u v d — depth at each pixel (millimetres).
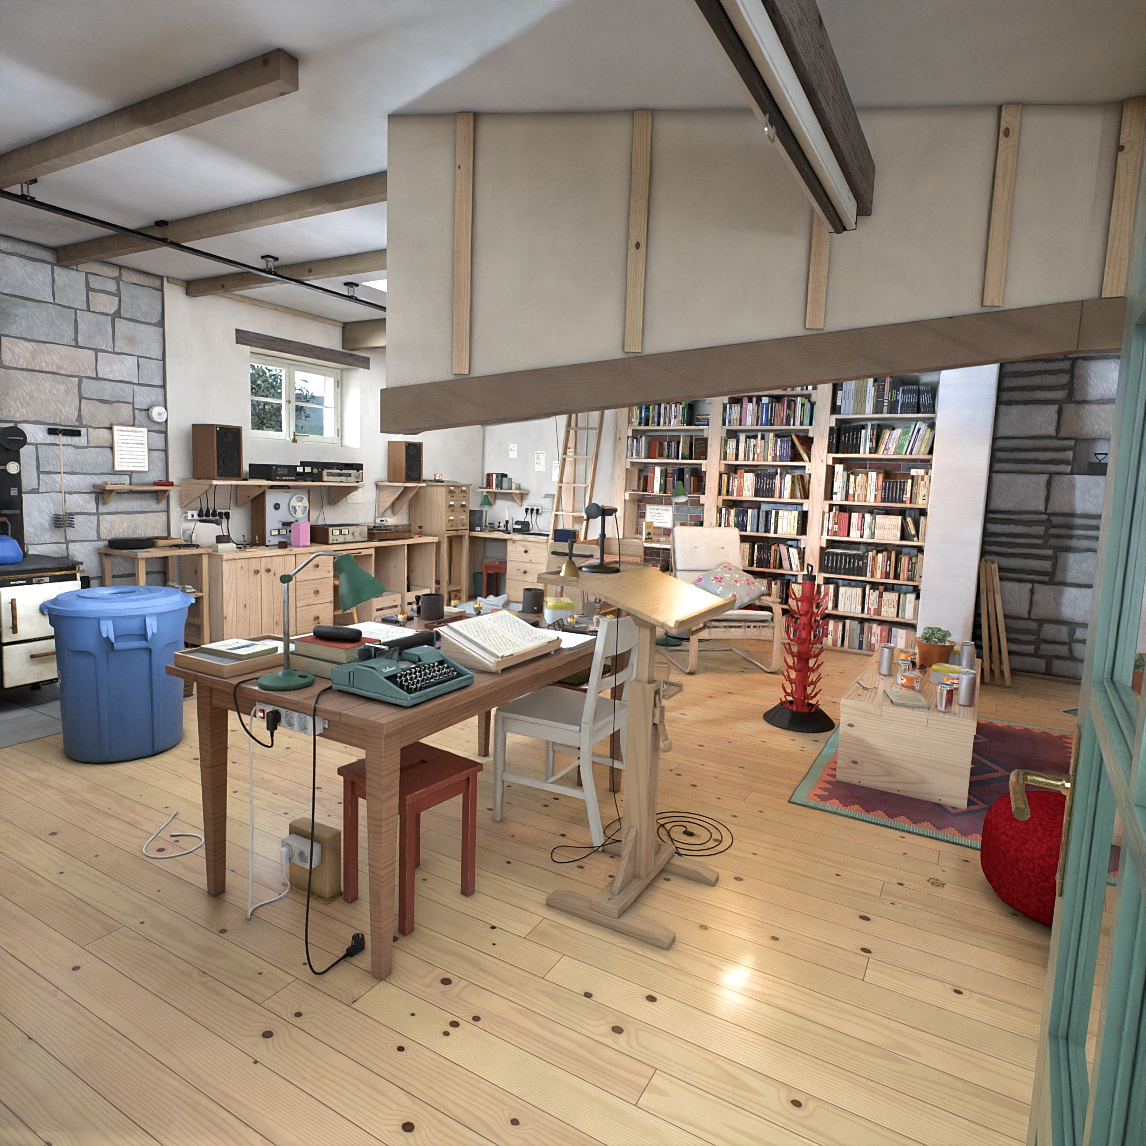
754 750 3751
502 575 8120
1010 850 2338
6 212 3737
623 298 2546
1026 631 5482
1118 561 771
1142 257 746
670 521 7066
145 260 4533
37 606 3835
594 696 2635
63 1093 1574
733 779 3374
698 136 2462
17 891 2299
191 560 5084
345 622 6369
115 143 2667
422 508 7057
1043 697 4929
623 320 2555
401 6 1962
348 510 6482
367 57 2211
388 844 1920
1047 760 3744
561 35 2065
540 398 2603
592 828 2682
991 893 2494
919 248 2427
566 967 2038
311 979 1952
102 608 3179
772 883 2506
